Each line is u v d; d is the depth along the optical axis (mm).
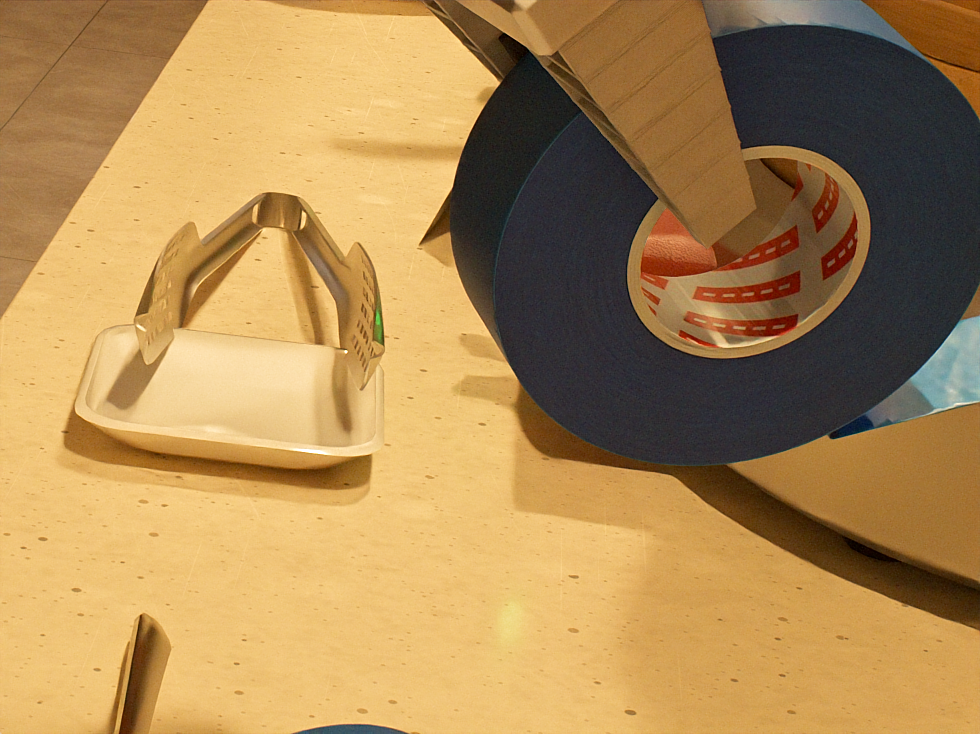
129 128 1077
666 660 661
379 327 746
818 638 683
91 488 726
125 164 1027
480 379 840
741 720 634
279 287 906
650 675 652
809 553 735
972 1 697
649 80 409
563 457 784
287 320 874
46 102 4358
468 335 879
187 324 860
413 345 864
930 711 650
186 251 832
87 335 841
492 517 736
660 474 779
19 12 4944
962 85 700
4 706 603
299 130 1102
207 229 959
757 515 757
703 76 416
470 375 843
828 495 717
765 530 747
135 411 767
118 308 868
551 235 446
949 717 648
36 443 752
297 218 964
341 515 726
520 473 769
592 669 652
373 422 760
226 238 912
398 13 1334
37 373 804
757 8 443
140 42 4820
